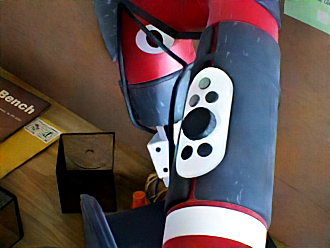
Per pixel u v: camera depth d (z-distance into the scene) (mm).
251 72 850
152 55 995
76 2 1312
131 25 985
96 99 1403
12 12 1452
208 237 774
